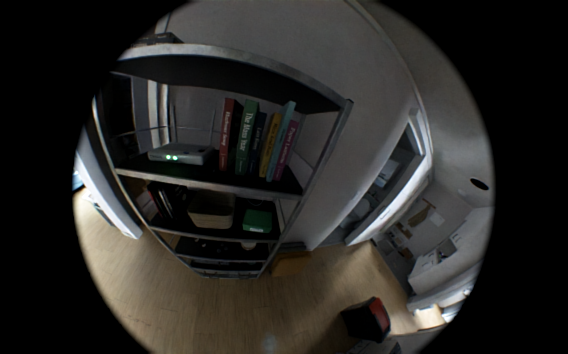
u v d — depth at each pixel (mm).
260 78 165
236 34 171
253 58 104
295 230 1010
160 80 147
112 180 405
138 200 775
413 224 1965
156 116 251
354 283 1160
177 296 521
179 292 558
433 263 796
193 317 451
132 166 148
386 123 500
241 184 264
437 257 825
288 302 850
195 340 305
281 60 269
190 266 563
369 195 2150
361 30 168
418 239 1784
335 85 353
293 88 182
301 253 1074
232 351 340
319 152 561
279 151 271
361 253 1716
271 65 116
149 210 969
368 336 397
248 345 418
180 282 633
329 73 317
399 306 777
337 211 974
